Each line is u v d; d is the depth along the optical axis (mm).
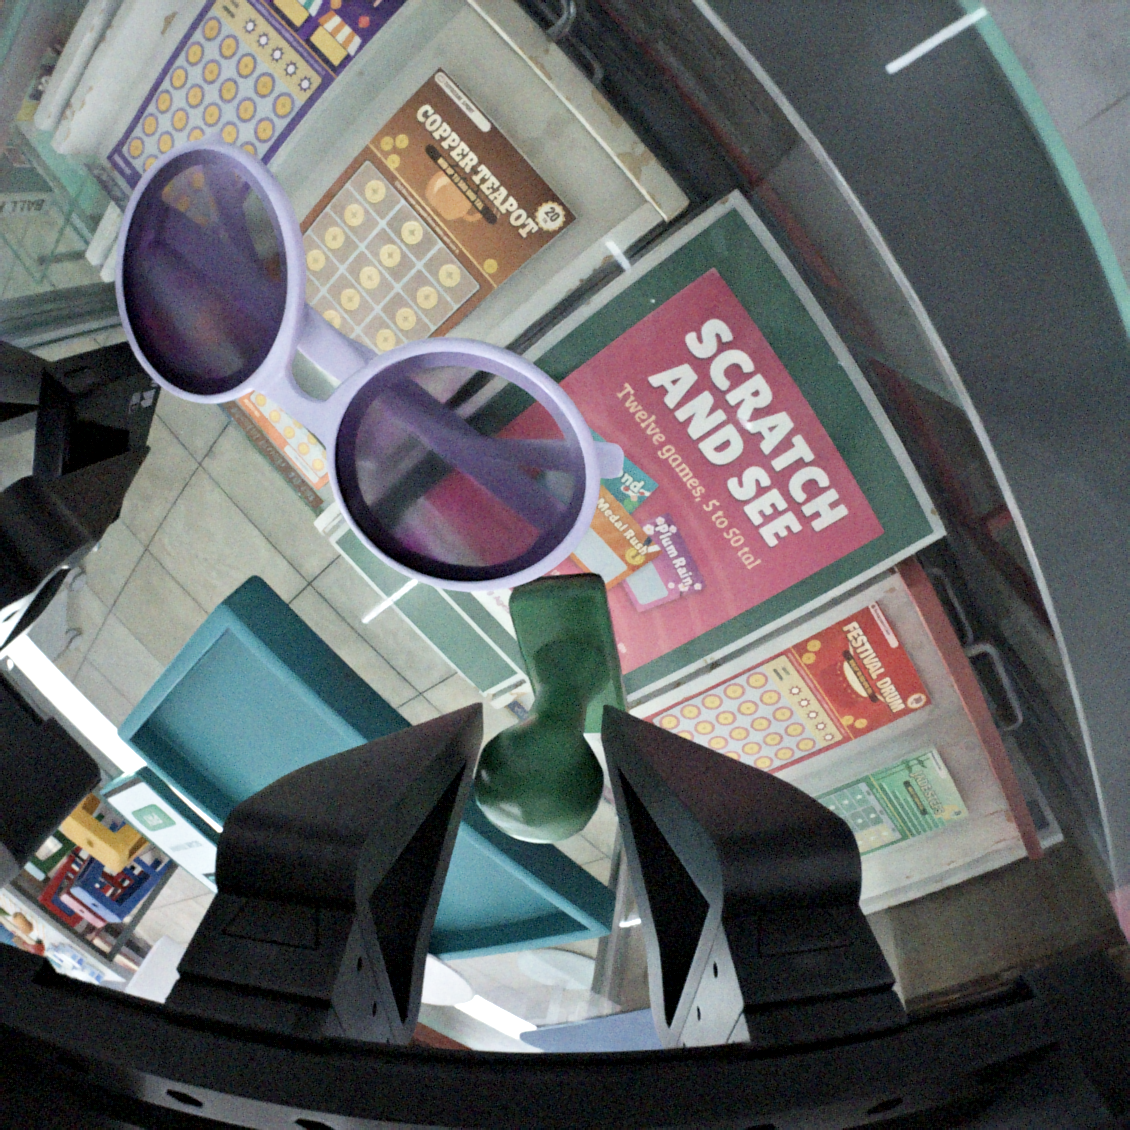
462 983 270
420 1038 2145
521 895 235
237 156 96
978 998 53
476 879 234
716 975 64
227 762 228
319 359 131
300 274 107
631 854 109
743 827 71
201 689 205
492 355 111
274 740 211
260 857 62
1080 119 168
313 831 65
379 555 141
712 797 81
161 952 3371
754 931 62
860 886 64
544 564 142
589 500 131
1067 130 172
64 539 93
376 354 133
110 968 1570
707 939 67
